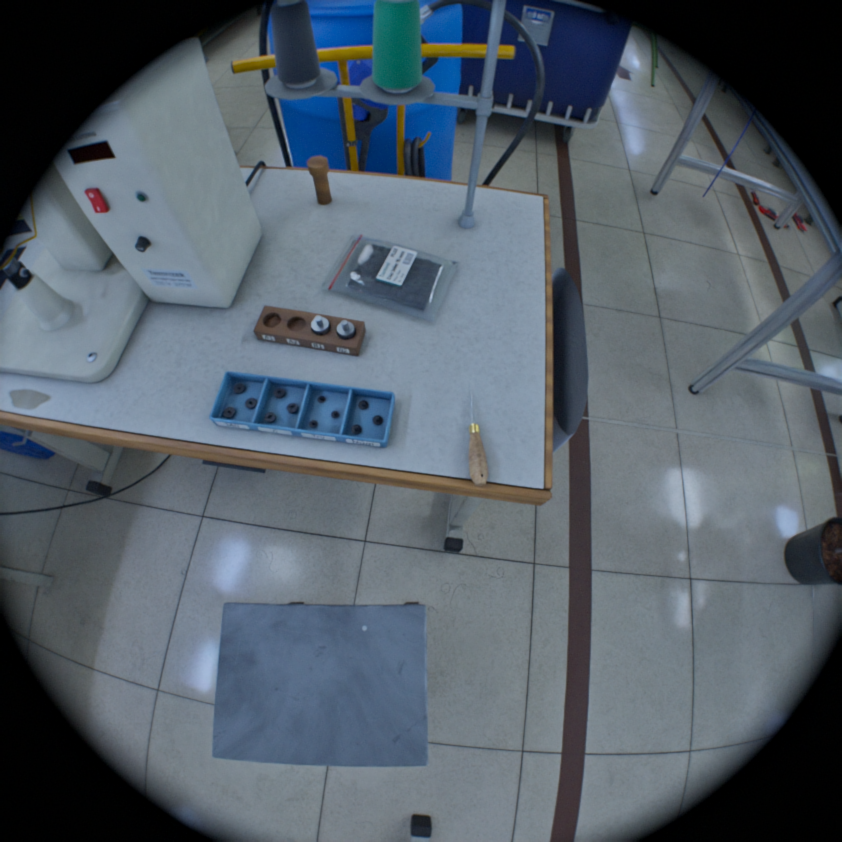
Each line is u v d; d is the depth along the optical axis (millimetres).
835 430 1377
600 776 938
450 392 512
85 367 481
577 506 1227
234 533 1152
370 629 670
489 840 871
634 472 1277
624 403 1374
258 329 514
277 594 1093
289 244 601
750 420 1373
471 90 1761
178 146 371
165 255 455
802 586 1142
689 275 1638
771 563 1172
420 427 491
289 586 1103
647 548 1183
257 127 1940
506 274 593
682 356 1466
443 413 500
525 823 890
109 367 495
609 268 1622
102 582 1073
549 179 1838
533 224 640
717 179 1961
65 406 482
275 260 587
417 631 671
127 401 489
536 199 666
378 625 673
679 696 1020
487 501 1221
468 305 567
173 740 927
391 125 943
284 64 411
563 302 729
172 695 972
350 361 524
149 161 338
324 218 626
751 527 1217
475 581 1130
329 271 582
